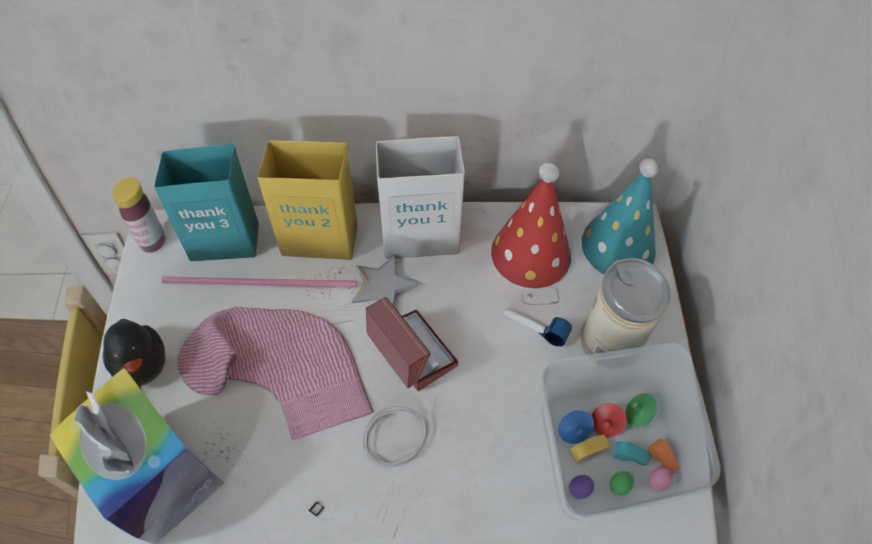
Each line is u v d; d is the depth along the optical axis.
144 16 0.630
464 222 0.849
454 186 0.713
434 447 0.691
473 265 0.814
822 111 0.484
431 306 0.784
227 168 0.757
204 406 0.712
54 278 1.392
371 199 0.915
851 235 0.453
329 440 0.694
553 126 0.798
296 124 0.789
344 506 0.654
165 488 0.562
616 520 0.641
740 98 0.651
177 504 0.600
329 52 0.696
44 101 0.716
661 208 0.936
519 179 0.883
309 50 0.692
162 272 0.809
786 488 0.541
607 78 0.729
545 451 0.687
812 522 0.480
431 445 0.692
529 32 0.675
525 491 0.663
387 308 0.694
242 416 0.707
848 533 0.416
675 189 0.877
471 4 0.645
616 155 0.841
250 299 0.788
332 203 0.725
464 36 0.681
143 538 0.581
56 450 0.661
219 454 0.682
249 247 0.801
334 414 0.706
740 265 0.678
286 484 0.666
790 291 0.563
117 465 0.545
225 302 0.786
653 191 0.903
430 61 0.711
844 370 0.460
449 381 0.732
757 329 0.635
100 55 0.668
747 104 0.635
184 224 0.751
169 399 0.715
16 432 1.177
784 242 0.575
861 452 0.419
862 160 0.428
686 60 0.697
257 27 0.660
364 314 0.778
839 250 0.473
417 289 0.796
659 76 0.722
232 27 0.657
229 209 0.736
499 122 0.793
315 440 0.694
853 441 0.434
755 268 0.641
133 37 0.652
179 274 0.807
